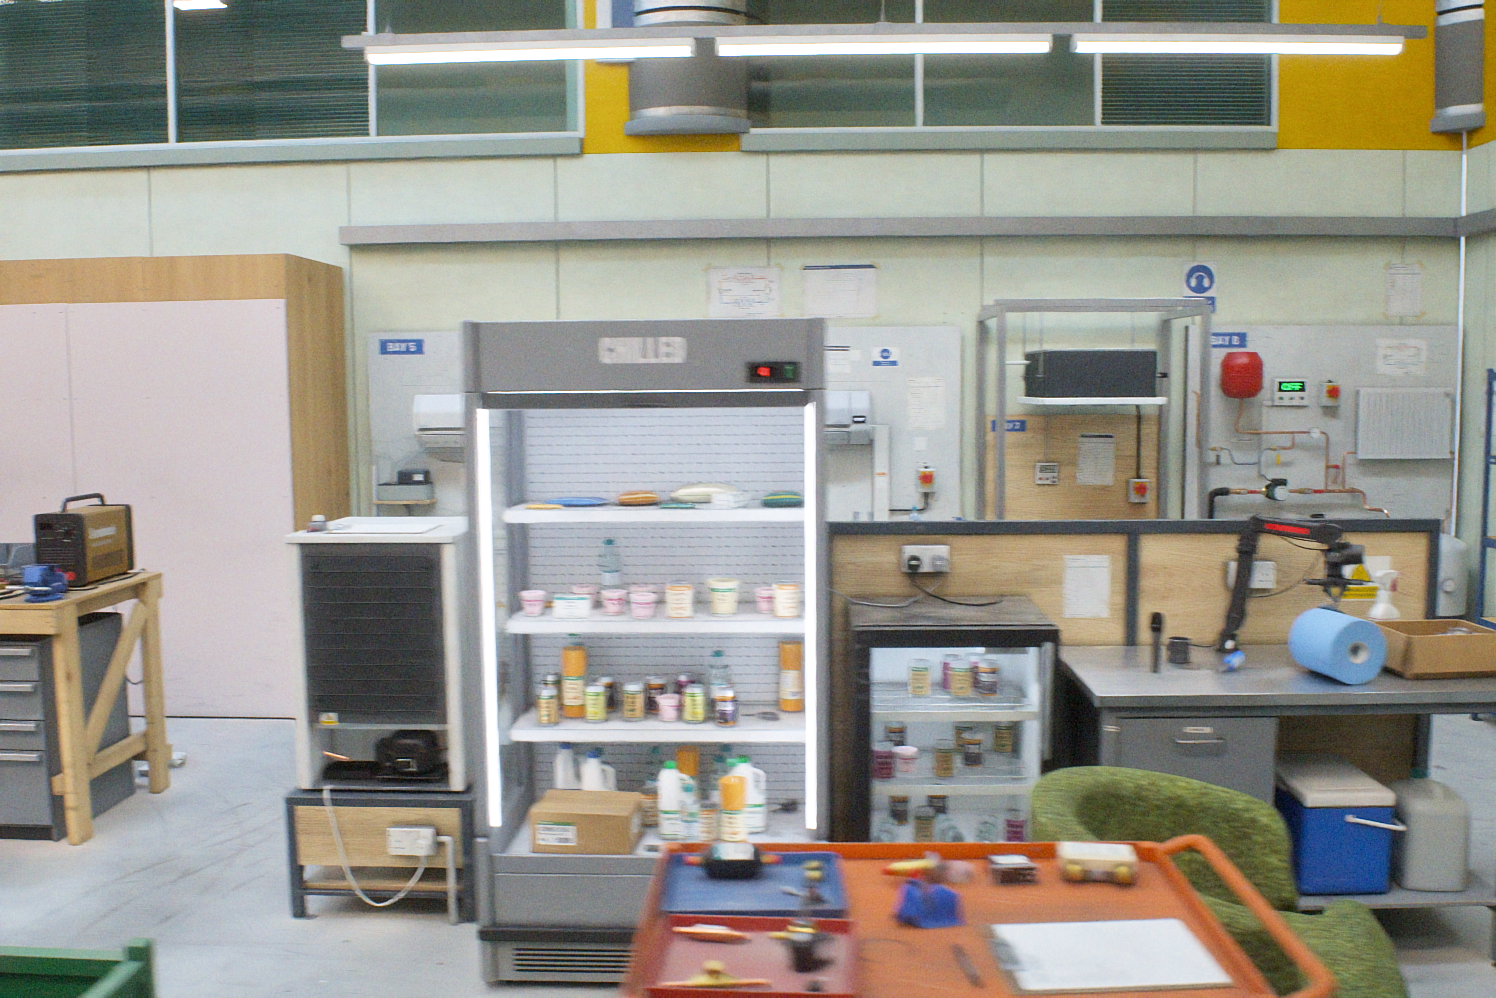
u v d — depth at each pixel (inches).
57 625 173.50
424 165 268.59
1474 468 259.86
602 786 148.22
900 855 86.72
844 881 82.89
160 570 245.80
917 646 137.91
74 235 272.33
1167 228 261.12
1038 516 270.54
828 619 158.52
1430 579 155.70
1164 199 264.43
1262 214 264.06
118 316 241.43
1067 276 266.55
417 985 136.73
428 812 151.86
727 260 268.49
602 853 139.11
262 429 242.57
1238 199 263.94
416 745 154.95
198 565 245.46
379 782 155.39
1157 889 80.63
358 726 154.40
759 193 266.99
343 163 269.10
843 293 268.26
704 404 130.21
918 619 142.80
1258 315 266.03
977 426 267.93
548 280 270.03
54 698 179.20
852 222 263.06
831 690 159.78
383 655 151.06
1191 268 265.40
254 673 247.11
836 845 86.79
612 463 153.40
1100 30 209.48
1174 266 265.64
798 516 141.26
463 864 152.33
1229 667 142.53
